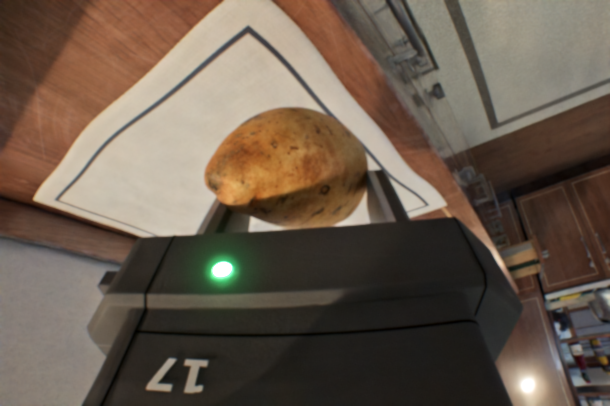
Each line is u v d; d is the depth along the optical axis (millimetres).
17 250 354
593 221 2013
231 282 72
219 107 258
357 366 56
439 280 69
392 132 309
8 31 172
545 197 2269
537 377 1899
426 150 340
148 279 74
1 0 158
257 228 484
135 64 209
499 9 1091
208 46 205
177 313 68
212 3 178
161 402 51
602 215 1990
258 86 243
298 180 110
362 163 140
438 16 1122
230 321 66
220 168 97
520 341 2043
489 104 1583
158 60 209
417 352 57
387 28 491
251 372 56
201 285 72
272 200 109
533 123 1743
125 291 70
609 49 1269
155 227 454
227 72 227
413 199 441
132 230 457
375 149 330
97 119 249
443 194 438
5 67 193
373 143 321
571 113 1673
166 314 68
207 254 81
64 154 285
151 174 333
